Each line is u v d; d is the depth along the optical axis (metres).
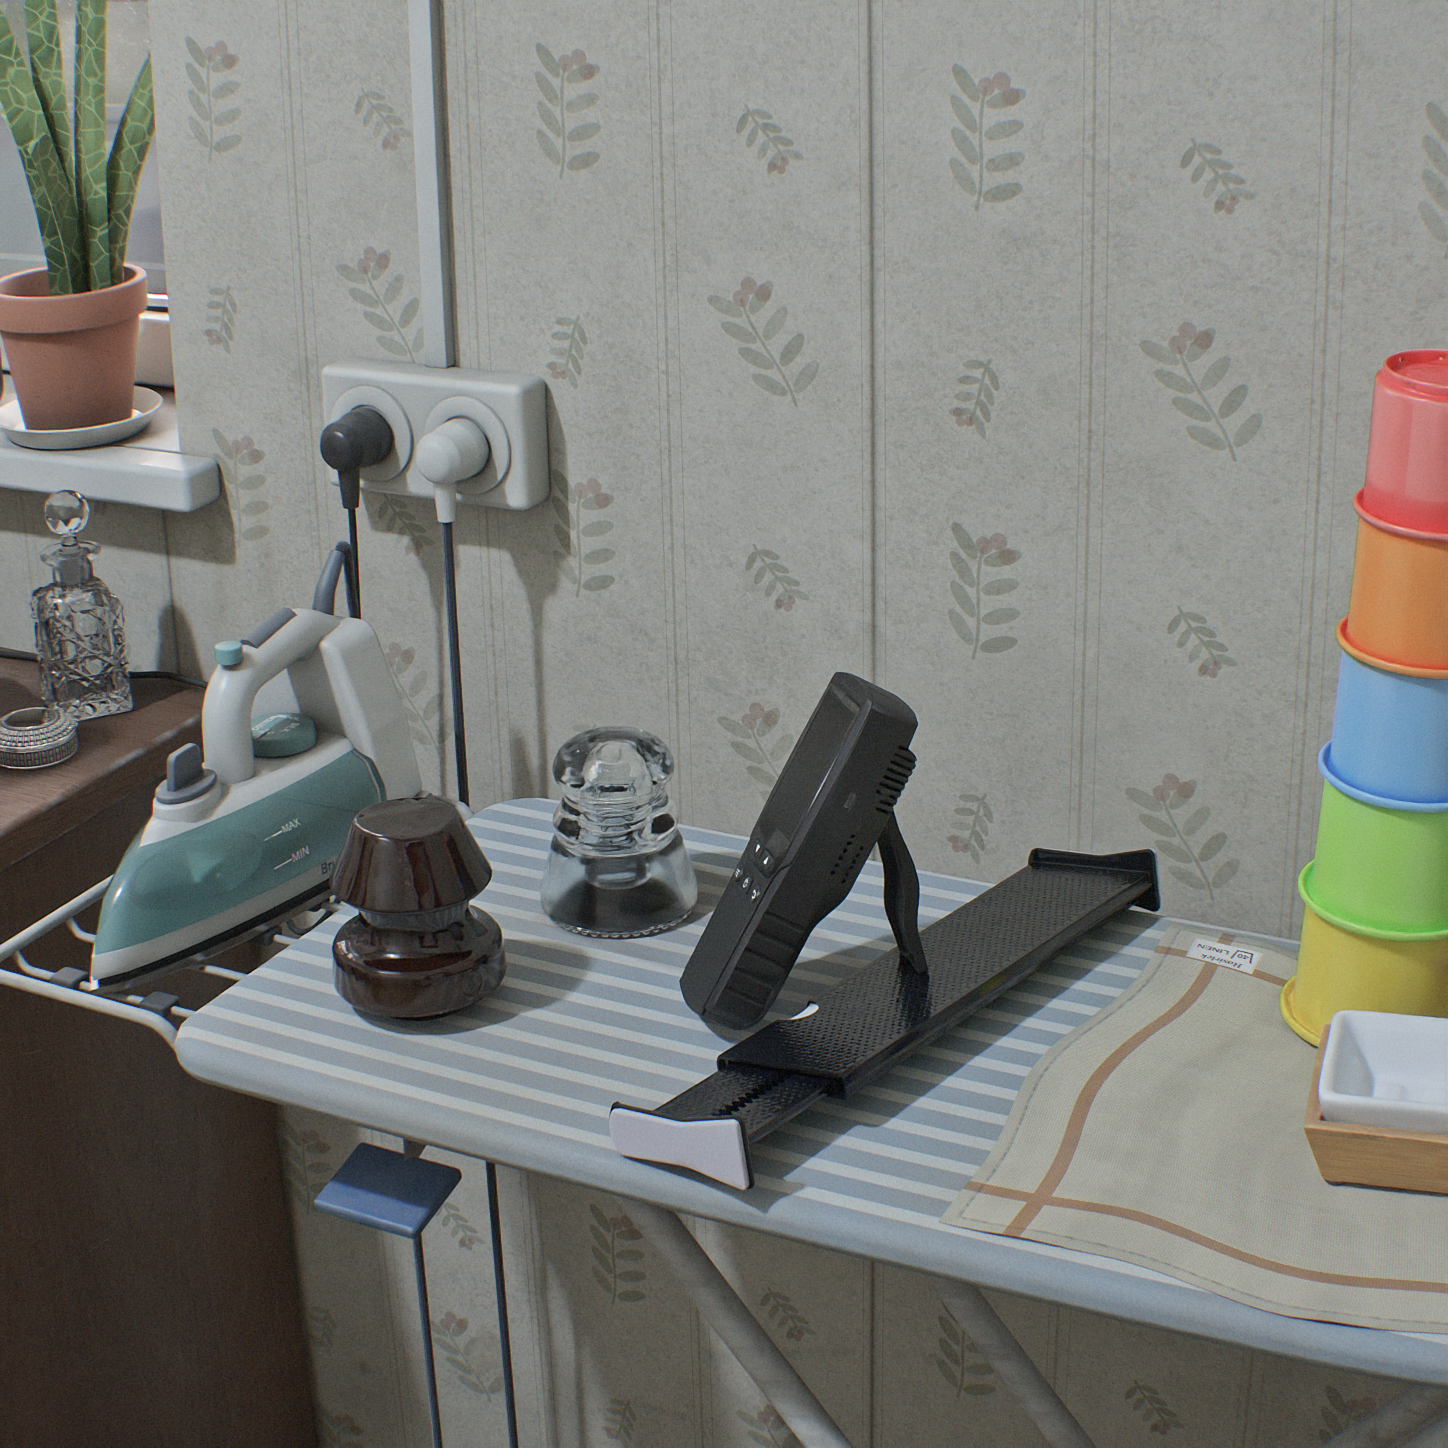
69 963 1.681
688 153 1.510
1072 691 1.523
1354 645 1.238
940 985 1.326
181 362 1.734
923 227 1.461
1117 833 1.542
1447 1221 1.154
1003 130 1.419
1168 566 1.468
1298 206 1.359
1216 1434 1.663
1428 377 1.195
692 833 1.562
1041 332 1.452
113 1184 1.756
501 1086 1.290
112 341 1.763
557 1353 1.902
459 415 1.604
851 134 1.460
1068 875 1.457
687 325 1.551
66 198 1.743
